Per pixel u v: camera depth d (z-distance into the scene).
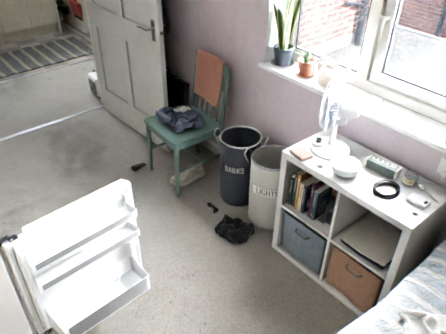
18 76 4.828
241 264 2.731
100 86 4.126
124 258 2.280
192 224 3.009
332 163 2.248
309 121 2.726
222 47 3.105
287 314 2.447
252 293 2.557
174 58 3.640
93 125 4.026
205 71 3.161
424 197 2.108
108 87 4.043
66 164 3.542
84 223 1.978
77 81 4.747
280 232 2.757
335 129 2.330
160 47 3.154
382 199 2.092
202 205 3.166
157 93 3.427
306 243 2.582
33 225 1.803
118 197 2.057
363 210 2.502
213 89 3.142
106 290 2.243
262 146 2.868
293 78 2.655
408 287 1.839
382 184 2.177
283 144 2.996
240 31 2.899
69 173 3.448
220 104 3.385
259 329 2.370
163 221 3.029
